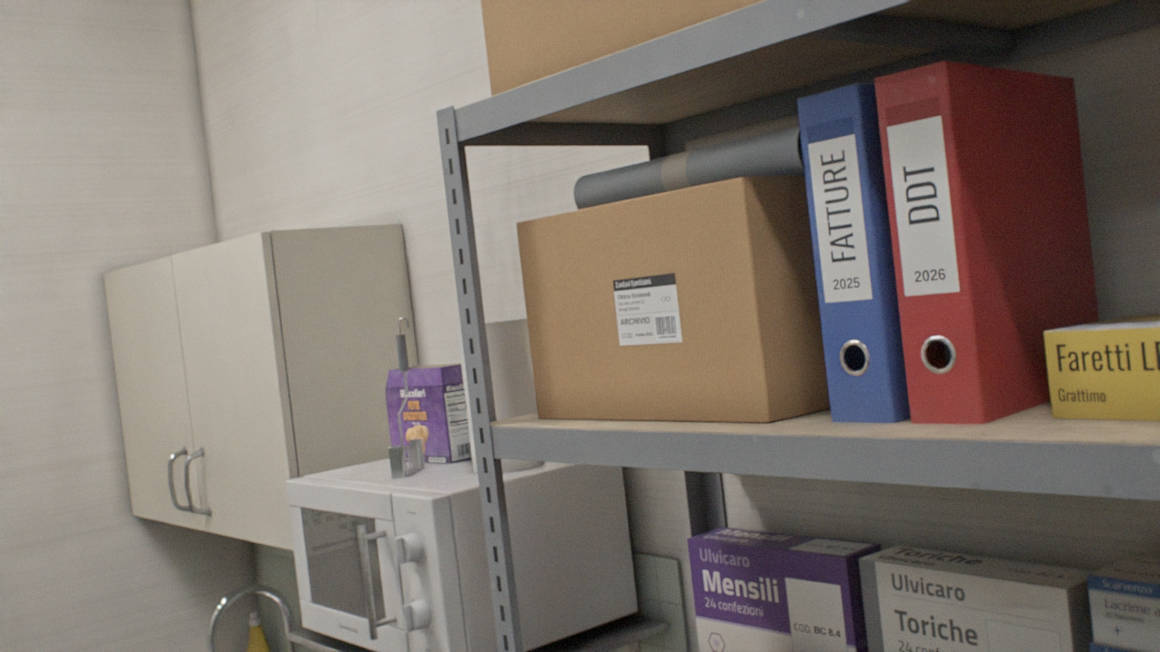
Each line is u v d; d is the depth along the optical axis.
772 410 1.147
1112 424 0.907
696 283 1.201
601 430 1.265
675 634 1.783
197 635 2.881
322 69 2.473
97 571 2.736
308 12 2.496
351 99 2.392
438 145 2.164
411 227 2.263
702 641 1.604
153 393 2.594
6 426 2.627
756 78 1.396
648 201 1.244
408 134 2.239
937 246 0.998
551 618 1.703
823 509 1.548
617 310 1.299
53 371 2.700
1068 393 0.958
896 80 1.013
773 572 1.494
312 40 2.494
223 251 2.225
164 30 2.921
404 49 2.221
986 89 1.028
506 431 1.401
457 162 1.420
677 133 1.678
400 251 2.279
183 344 2.428
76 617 2.699
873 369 1.061
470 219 1.468
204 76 2.944
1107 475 0.837
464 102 2.087
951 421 1.004
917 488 1.431
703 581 1.591
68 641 2.684
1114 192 1.211
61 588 2.681
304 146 2.569
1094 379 0.937
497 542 1.434
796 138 1.198
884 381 1.053
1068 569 1.248
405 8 2.204
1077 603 1.189
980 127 1.014
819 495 1.550
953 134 0.979
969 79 1.006
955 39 1.194
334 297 2.179
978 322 0.987
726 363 1.180
